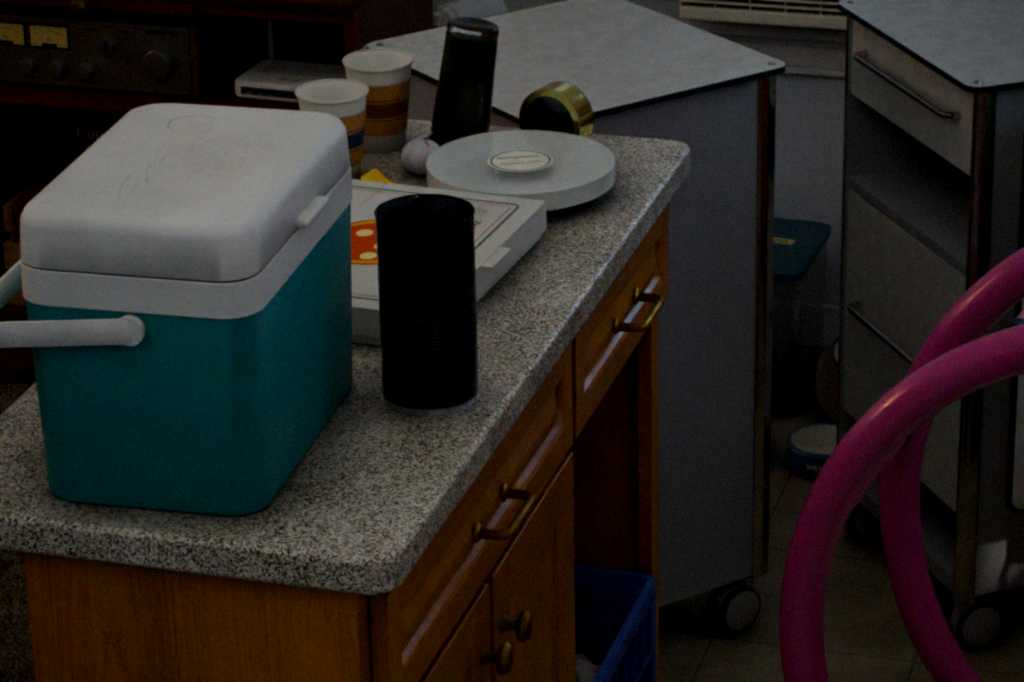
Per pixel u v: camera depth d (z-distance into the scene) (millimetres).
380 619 2782
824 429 5035
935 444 4354
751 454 4358
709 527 4357
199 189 2774
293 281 2818
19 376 5419
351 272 3242
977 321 3308
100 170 2828
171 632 2825
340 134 2940
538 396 3224
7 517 2809
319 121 2947
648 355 3823
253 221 2702
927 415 3001
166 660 2840
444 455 2910
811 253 5145
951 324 3325
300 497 2831
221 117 2965
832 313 5414
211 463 2774
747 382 4308
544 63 4174
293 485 2855
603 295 3375
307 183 2840
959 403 4256
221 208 2725
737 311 4254
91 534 2785
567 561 3415
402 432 2962
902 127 4308
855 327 4574
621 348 3573
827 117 5287
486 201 3437
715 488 4339
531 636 3295
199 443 2768
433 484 2851
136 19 5111
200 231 2684
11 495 2849
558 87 3694
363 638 2779
